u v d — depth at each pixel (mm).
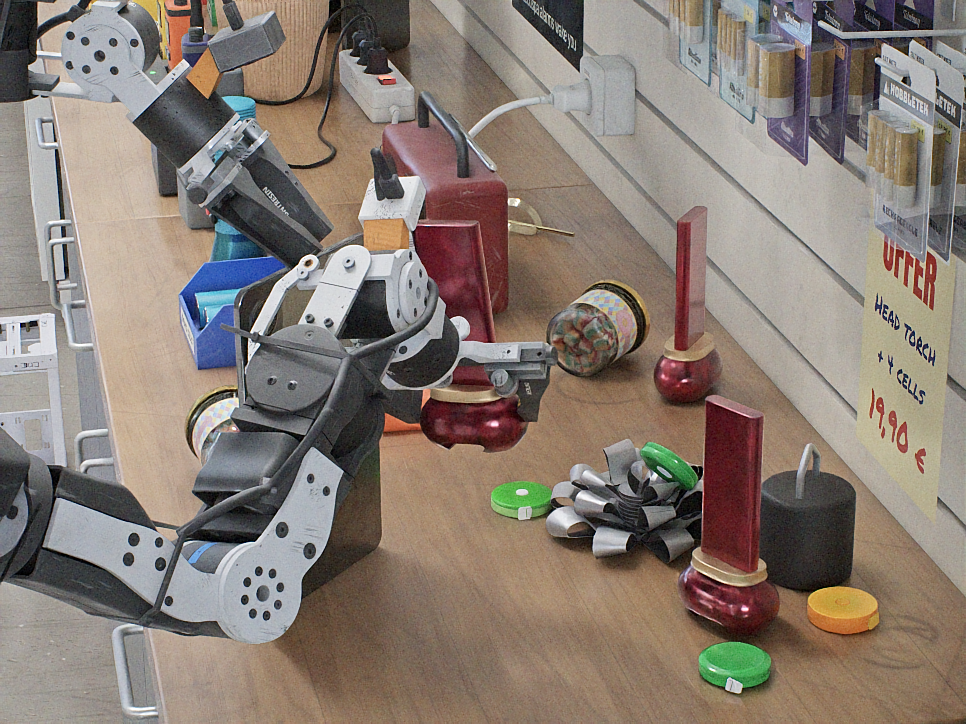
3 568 1263
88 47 1540
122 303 2292
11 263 5148
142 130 1573
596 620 1667
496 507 1834
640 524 1774
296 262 1590
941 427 1708
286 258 1586
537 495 1840
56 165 4630
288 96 2987
